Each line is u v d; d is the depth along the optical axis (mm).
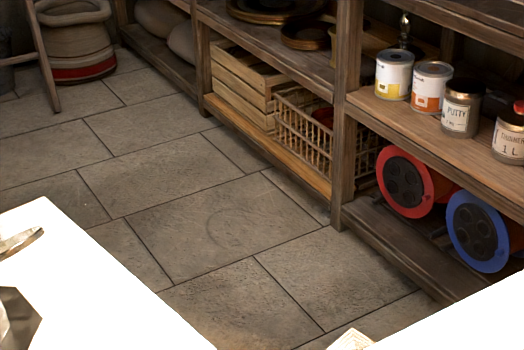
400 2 1736
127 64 3612
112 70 3492
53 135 2983
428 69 1924
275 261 2240
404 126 1893
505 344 758
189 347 877
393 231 2162
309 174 2452
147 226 2415
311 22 2481
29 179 2688
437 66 1941
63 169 2745
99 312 934
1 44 3186
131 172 2716
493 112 1951
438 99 1922
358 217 2228
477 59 2230
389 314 2026
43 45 3033
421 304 2059
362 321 2005
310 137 2648
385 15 2557
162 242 2337
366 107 2003
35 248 1054
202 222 2428
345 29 1976
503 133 1688
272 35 2484
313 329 1982
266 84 2575
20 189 2630
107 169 2738
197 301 2090
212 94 3013
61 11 3501
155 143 2907
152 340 889
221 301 2087
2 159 2821
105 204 2535
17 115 3148
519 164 1706
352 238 2333
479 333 773
